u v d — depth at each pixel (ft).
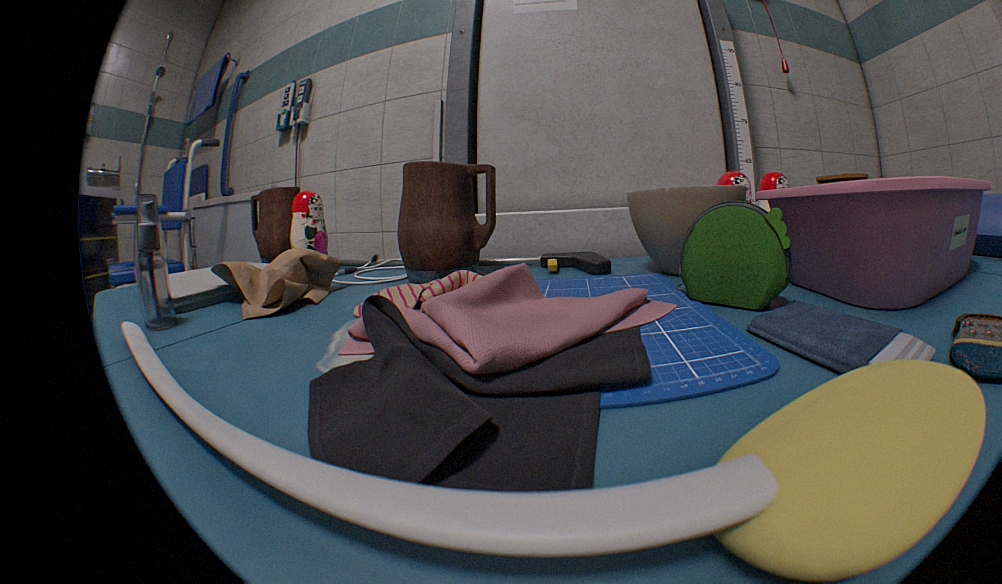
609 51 2.212
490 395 0.436
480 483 0.248
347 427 0.259
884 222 0.486
